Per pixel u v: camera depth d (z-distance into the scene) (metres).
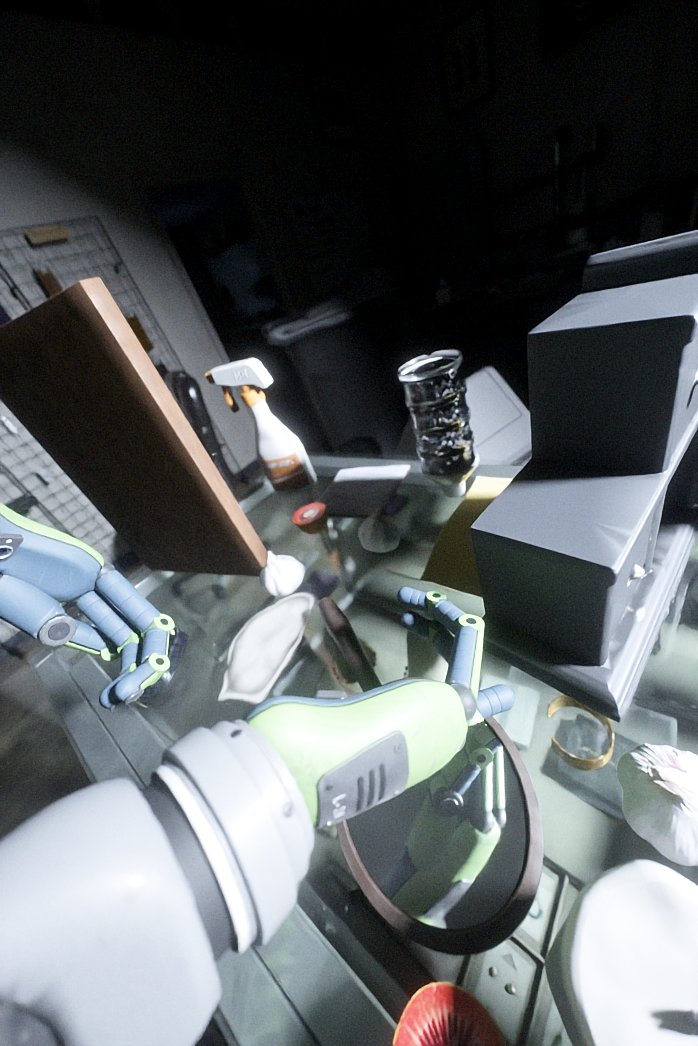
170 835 0.104
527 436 1.103
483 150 3.973
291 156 3.234
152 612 0.274
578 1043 0.145
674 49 2.964
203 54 2.589
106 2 2.156
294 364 2.482
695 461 0.305
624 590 0.248
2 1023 0.076
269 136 3.051
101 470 0.443
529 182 3.922
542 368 0.251
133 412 0.360
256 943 0.111
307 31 3.164
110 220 2.304
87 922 0.082
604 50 3.153
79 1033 0.083
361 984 0.194
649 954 0.125
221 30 2.660
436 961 0.464
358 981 0.194
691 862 0.165
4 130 1.912
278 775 0.121
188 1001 0.093
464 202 3.979
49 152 2.053
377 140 4.032
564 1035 0.396
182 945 0.091
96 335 0.314
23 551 0.232
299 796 0.122
